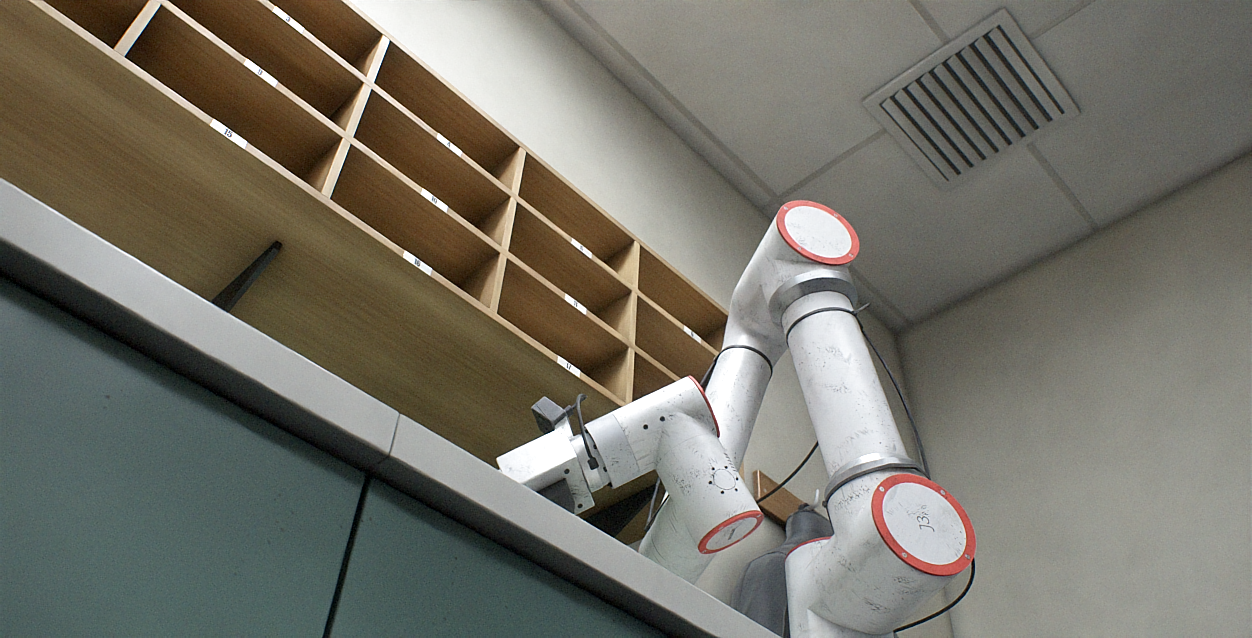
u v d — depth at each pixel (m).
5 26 0.963
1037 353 2.782
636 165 2.410
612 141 2.375
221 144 1.059
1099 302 2.725
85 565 0.486
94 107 1.031
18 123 1.050
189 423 0.564
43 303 0.532
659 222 2.363
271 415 0.609
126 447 0.530
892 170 2.735
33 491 0.484
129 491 0.520
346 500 0.620
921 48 2.458
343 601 0.586
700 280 2.383
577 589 0.735
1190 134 2.600
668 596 0.778
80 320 0.544
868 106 2.574
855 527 1.045
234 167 1.081
